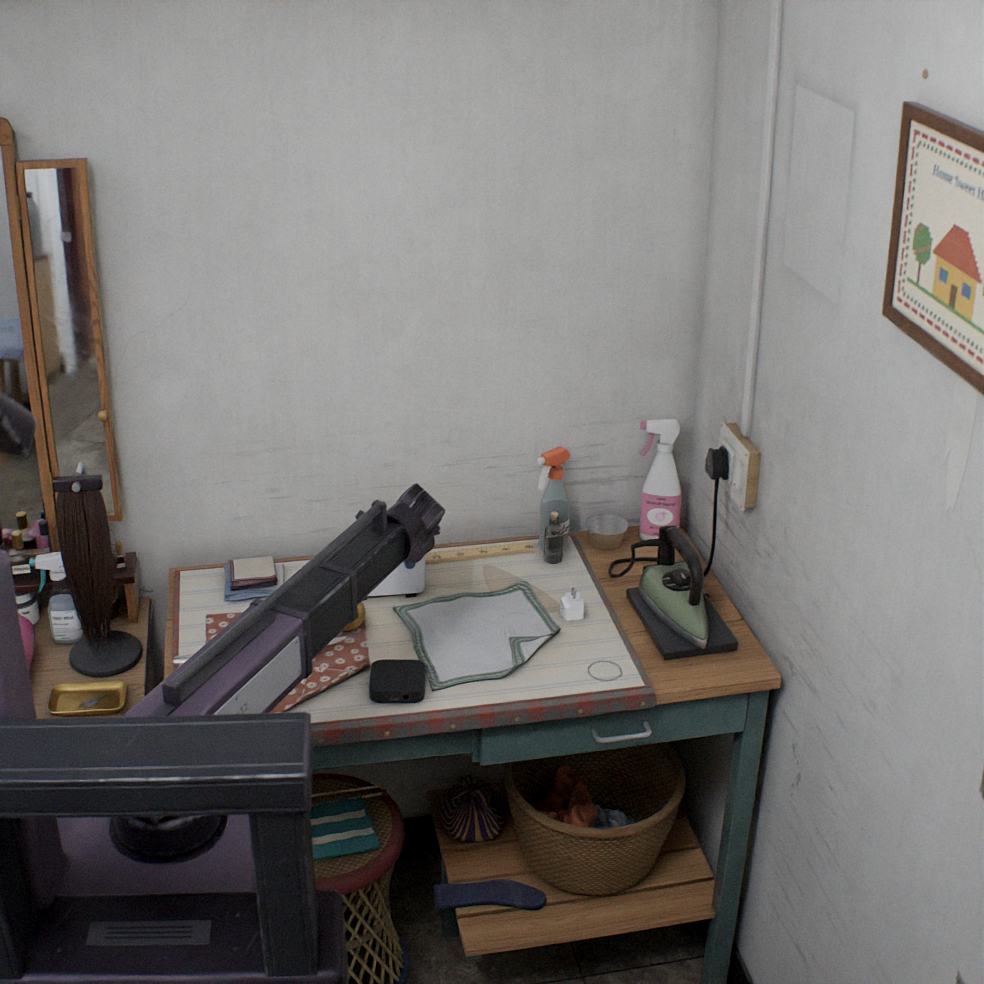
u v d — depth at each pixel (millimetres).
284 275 2517
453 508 2790
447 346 2639
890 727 1980
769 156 2264
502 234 2563
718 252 2580
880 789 2023
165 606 2761
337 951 1486
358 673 2362
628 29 2438
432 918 2949
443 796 2903
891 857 1991
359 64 2377
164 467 2633
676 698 2336
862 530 2041
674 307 2693
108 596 2410
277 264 2505
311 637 1881
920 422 1829
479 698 2296
